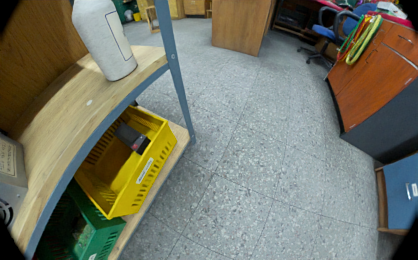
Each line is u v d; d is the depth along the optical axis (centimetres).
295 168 49.6
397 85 18.4
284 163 51.4
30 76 12.9
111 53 11.7
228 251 32.3
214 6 83.8
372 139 40.6
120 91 14.3
